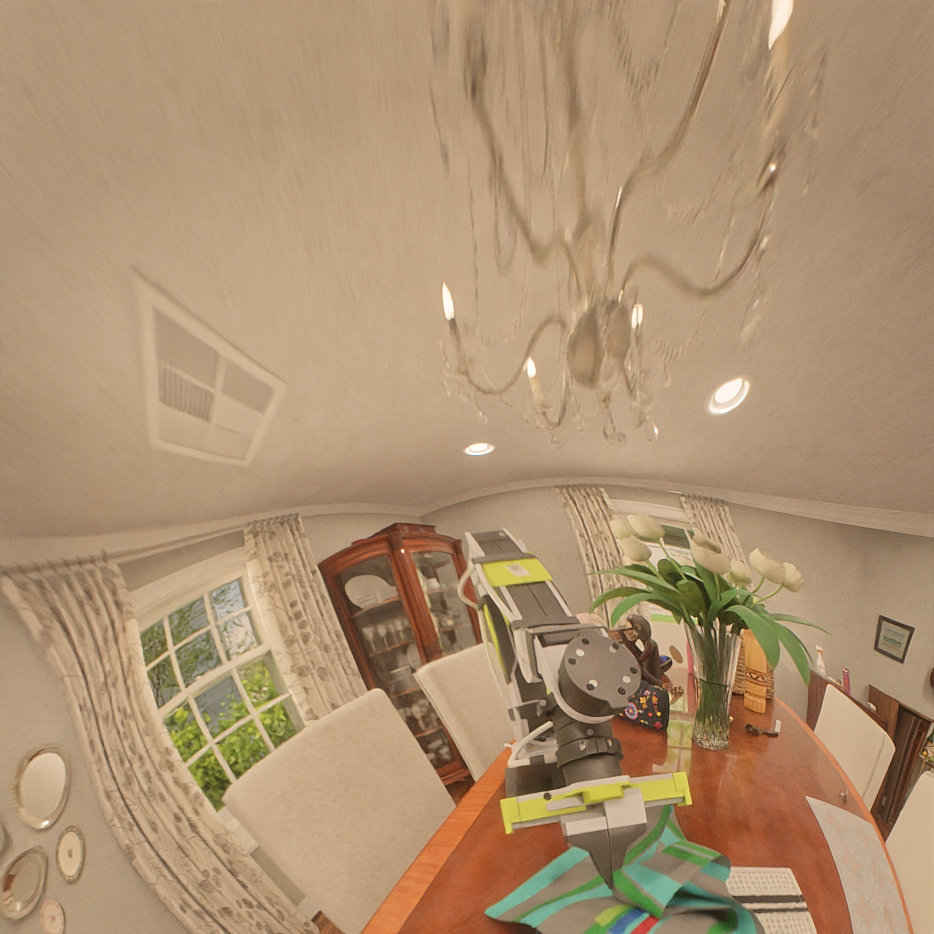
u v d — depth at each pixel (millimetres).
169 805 750
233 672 927
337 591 1107
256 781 446
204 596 525
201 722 878
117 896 618
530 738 323
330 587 1081
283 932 1305
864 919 186
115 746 423
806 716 1271
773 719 607
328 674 1222
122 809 536
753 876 309
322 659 1162
